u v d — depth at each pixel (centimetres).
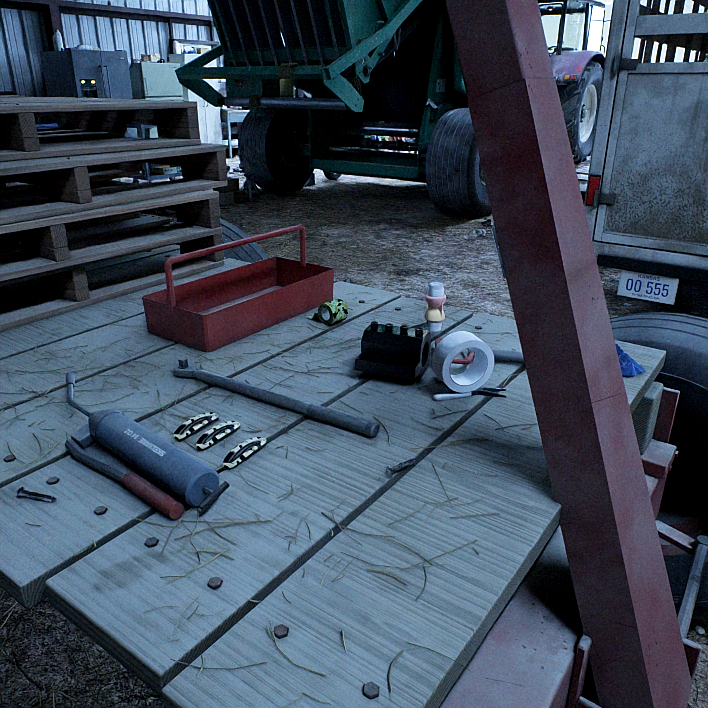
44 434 106.2
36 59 950.6
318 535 82.8
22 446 102.7
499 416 112.4
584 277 84.8
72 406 109.3
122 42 1055.6
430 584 74.7
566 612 98.5
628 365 127.2
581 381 82.2
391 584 74.7
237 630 68.4
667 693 94.2
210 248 145.2
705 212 331.4
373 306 167.5
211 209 187.6
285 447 102.7
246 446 102.9
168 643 66.8
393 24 583.1
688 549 145.1
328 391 121.3
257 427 108.6
